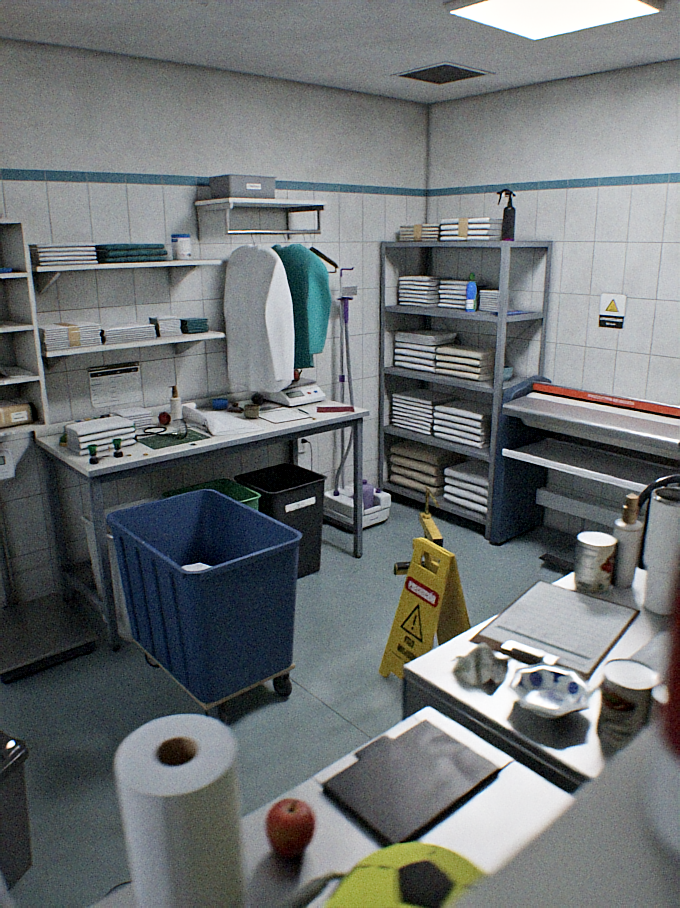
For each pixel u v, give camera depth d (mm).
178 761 748
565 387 3907
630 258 3763
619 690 1009
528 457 3902
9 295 3130
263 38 3055
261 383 3832
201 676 2541
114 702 2825
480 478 4408
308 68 3611
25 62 2996
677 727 272
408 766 996
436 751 1026
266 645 2686
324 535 4449
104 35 2941
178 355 3818
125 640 3277
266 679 2748
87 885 1986
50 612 3347
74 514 3625
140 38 3005
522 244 3922
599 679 1206
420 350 4636
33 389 3111
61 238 3276
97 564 3297
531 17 2668
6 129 3011
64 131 3172
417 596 2856
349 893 615
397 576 3894
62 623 3249
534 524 4448
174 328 3513
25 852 2007
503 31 2959
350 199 4349
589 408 3754
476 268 4573
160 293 3668
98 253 3229
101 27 2828
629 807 310
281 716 2741
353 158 4292
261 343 3754
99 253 3220
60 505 3565
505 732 1093
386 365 4874
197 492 3154
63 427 3458
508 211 3924
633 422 3474
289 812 858
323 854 861
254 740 2606
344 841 881
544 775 1047
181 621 2525
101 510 2987
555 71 3662
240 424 3518
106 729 2663
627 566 1511
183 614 2493
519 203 4226
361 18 2789
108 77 3242
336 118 4143
